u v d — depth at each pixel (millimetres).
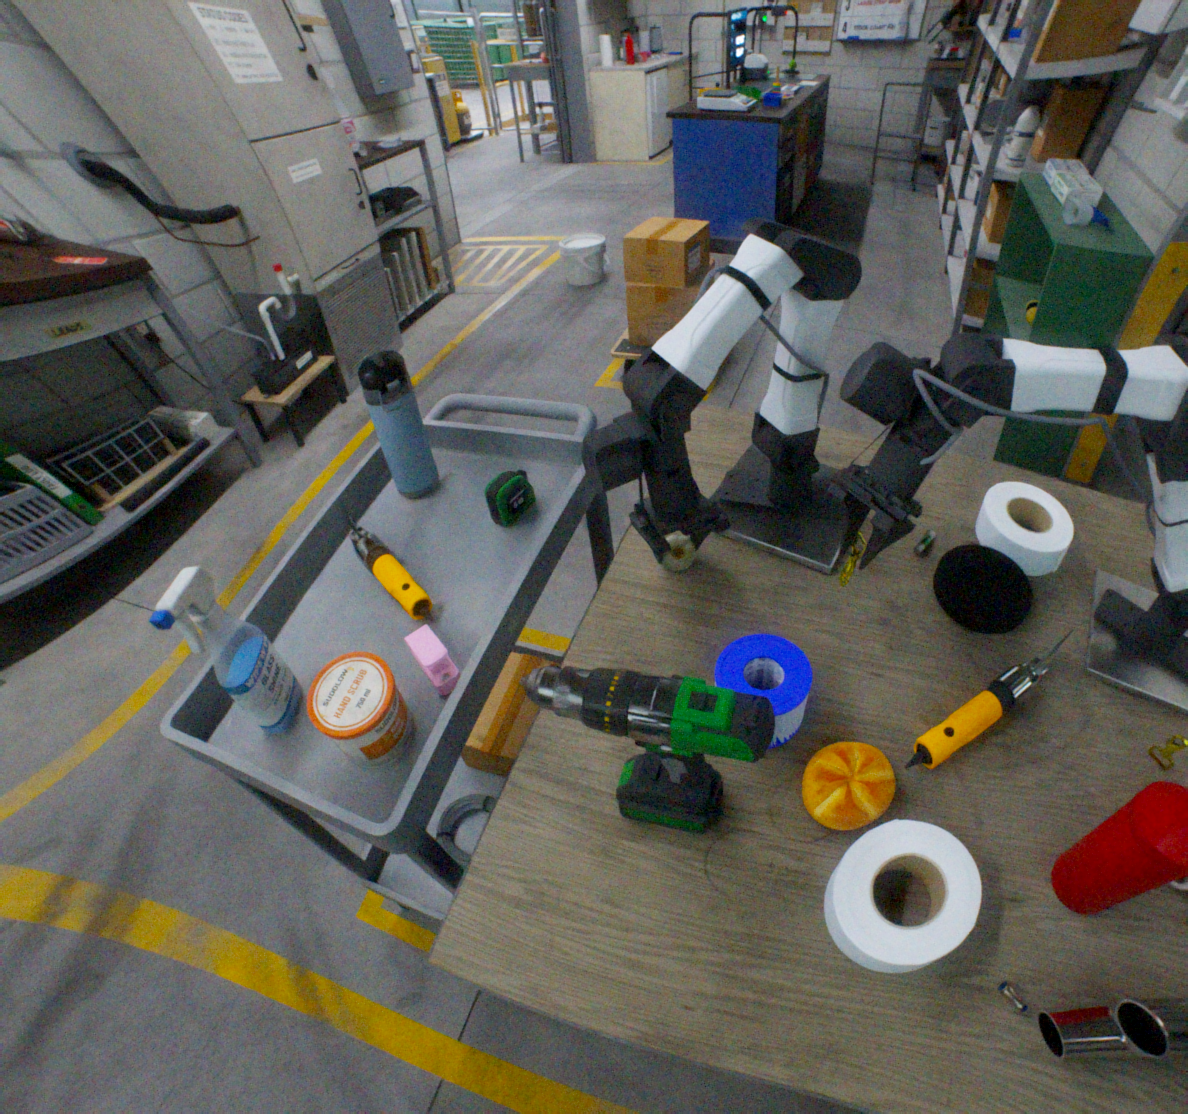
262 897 1336
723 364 2799
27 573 1775
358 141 2837
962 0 4802
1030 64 2145
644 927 622
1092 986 551
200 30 1820
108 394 2199
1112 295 1748
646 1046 539
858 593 905
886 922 567
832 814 667
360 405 2728
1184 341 533
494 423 2555
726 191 3387
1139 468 2380
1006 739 748
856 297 3305
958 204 3204
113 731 1635
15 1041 1199
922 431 621
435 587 946
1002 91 3708
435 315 3303
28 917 1331
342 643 880
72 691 1731
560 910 633
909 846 617
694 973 588
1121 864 510
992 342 580
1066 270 1745
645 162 5545
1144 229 1750
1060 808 681
